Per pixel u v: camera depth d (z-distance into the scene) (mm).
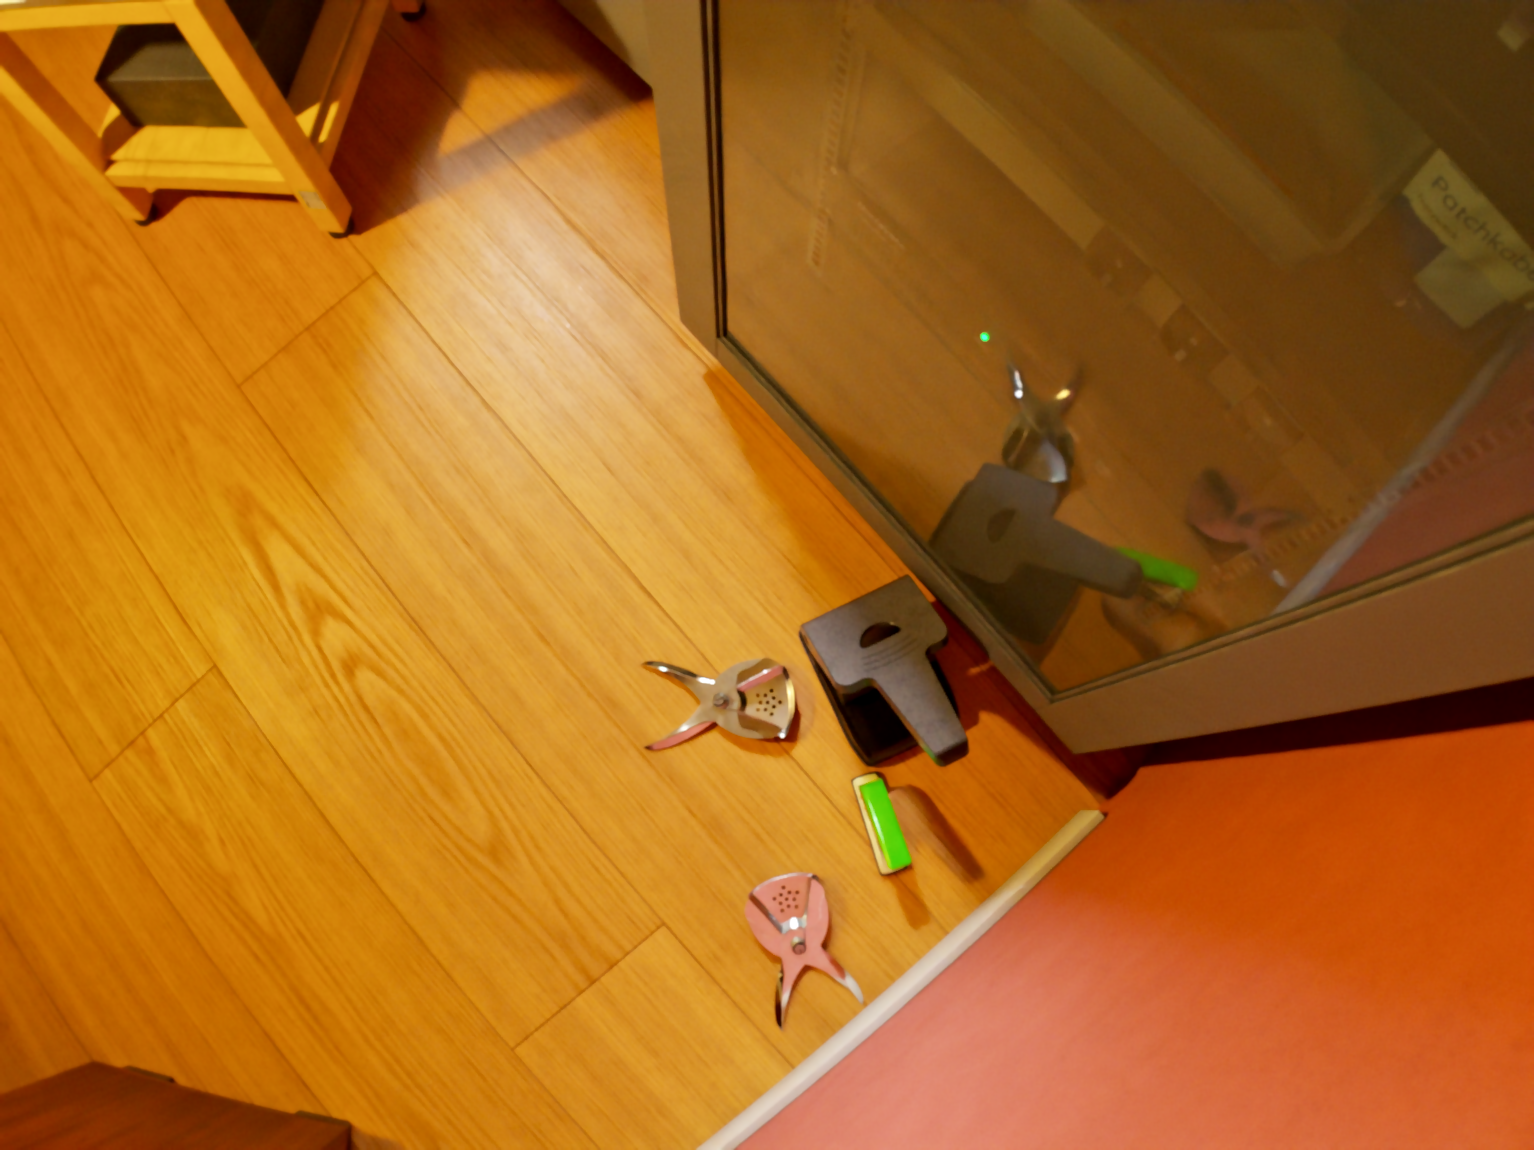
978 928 1038
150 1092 966
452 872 1110
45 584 1169
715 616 1160
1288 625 550
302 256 1244
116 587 1168
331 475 1191
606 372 1212
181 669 1150
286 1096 1061
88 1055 1065
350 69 1143
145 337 1227
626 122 1275
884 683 1013
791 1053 1074
